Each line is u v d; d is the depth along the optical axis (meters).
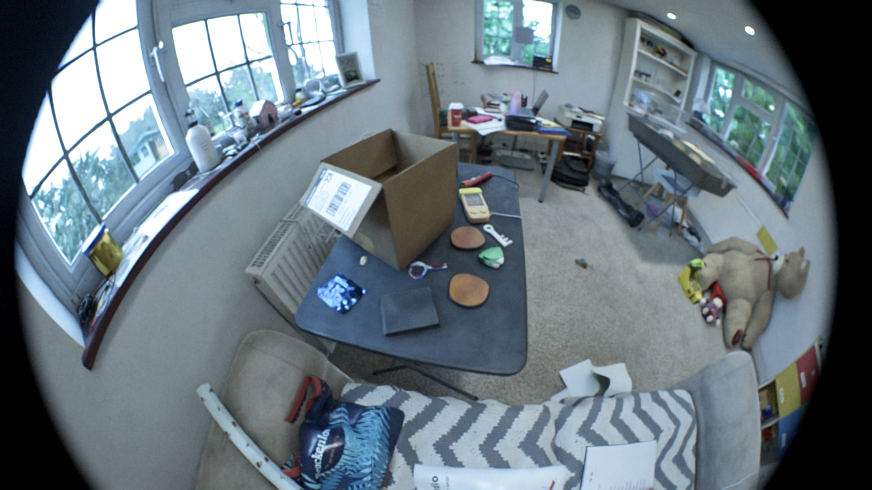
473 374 1.048
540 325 1.194
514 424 0.520
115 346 0.180
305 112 0.750
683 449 0.297
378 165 0.603
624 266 1.421
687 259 1.403
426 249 0.601
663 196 2.045
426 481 0.410
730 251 0.985
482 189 0.780
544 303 1.286
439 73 2.269
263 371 0.451
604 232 1.673
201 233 0.444
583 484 0.351
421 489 0.413
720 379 0.334
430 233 0.590
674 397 0.454
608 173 2.124
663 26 0.871
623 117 1.817
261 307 0.690
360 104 1.202
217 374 0.475
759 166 0.635
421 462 0.471
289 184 0.780
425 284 0.529
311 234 0.731
